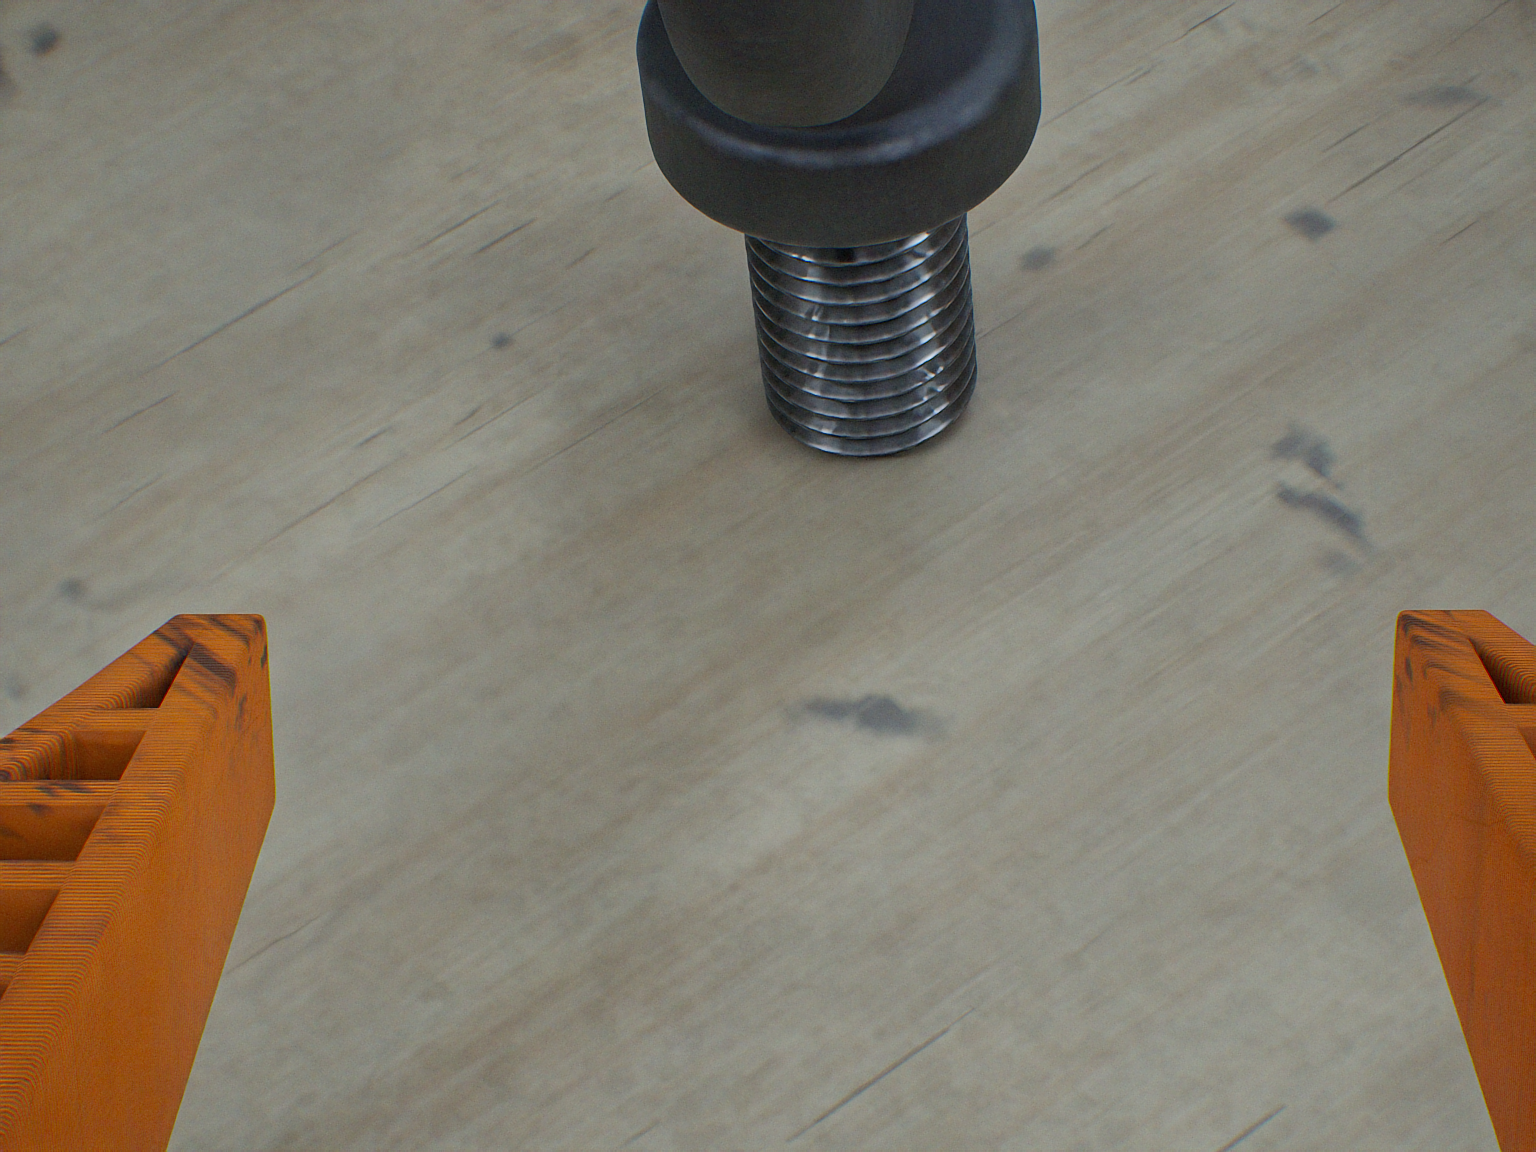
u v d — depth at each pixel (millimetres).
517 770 407
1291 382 434
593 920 394
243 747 168
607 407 440
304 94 479
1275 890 389
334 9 489
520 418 440
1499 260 443
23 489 439
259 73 482
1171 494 424
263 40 486
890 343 417
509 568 426
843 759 405
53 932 136
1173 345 439
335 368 448
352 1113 381
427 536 430
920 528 424
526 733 410
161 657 169
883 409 424
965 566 420
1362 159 456
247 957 394
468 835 402
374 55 482
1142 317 442
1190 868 392
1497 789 150
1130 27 474
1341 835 393
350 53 483
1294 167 456
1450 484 422
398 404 443
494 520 430
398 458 438
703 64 346
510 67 479
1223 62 469
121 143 476
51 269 463
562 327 449
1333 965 383
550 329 449
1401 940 384
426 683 416
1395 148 457
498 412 441
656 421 438
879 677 411
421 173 468
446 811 404
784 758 405
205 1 492
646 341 446
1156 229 451
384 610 423
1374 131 459
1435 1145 368
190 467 439
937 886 393
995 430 433
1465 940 155
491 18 485
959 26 387
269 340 451
